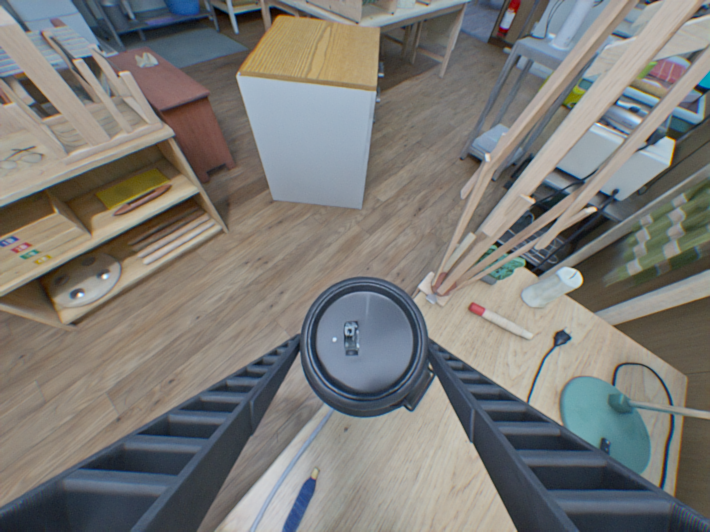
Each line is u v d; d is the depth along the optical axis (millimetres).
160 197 1168
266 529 344
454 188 1952
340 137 1294
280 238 1563
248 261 1459
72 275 1211
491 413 81
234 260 1455
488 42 3775
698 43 331
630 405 422
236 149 1968
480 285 582
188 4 2777
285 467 381
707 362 516
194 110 1425
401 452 404
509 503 60
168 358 1157
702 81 1147
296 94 1126
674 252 592
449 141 2285
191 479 53
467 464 403
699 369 521
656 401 479
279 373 108
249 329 1259
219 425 72
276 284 1399
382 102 2546
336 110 1177
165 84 1393
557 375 489
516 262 509
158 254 1309
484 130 2441
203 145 1585
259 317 1295
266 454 1007
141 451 61
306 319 137
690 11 155
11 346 1119
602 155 1003
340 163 1433
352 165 1440
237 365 1168
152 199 1158
